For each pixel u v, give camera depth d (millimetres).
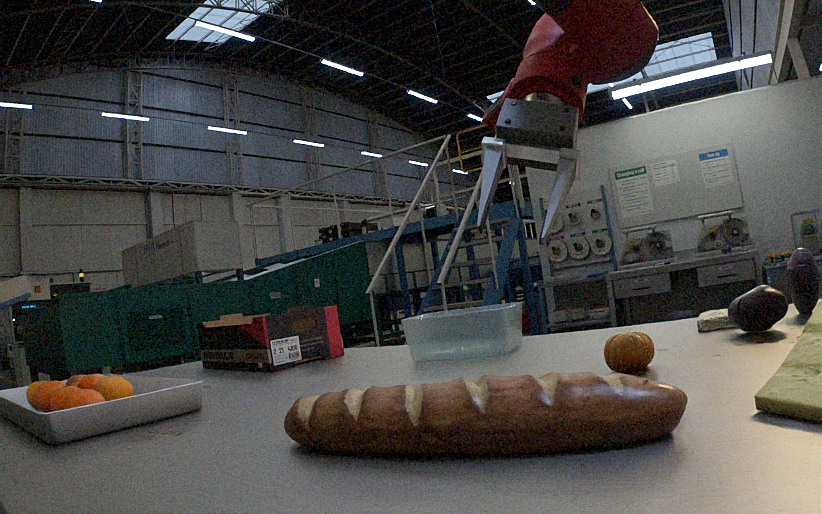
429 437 355
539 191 4829
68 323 3272
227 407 644
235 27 18698
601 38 502
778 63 10498
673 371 473
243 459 402
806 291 565
